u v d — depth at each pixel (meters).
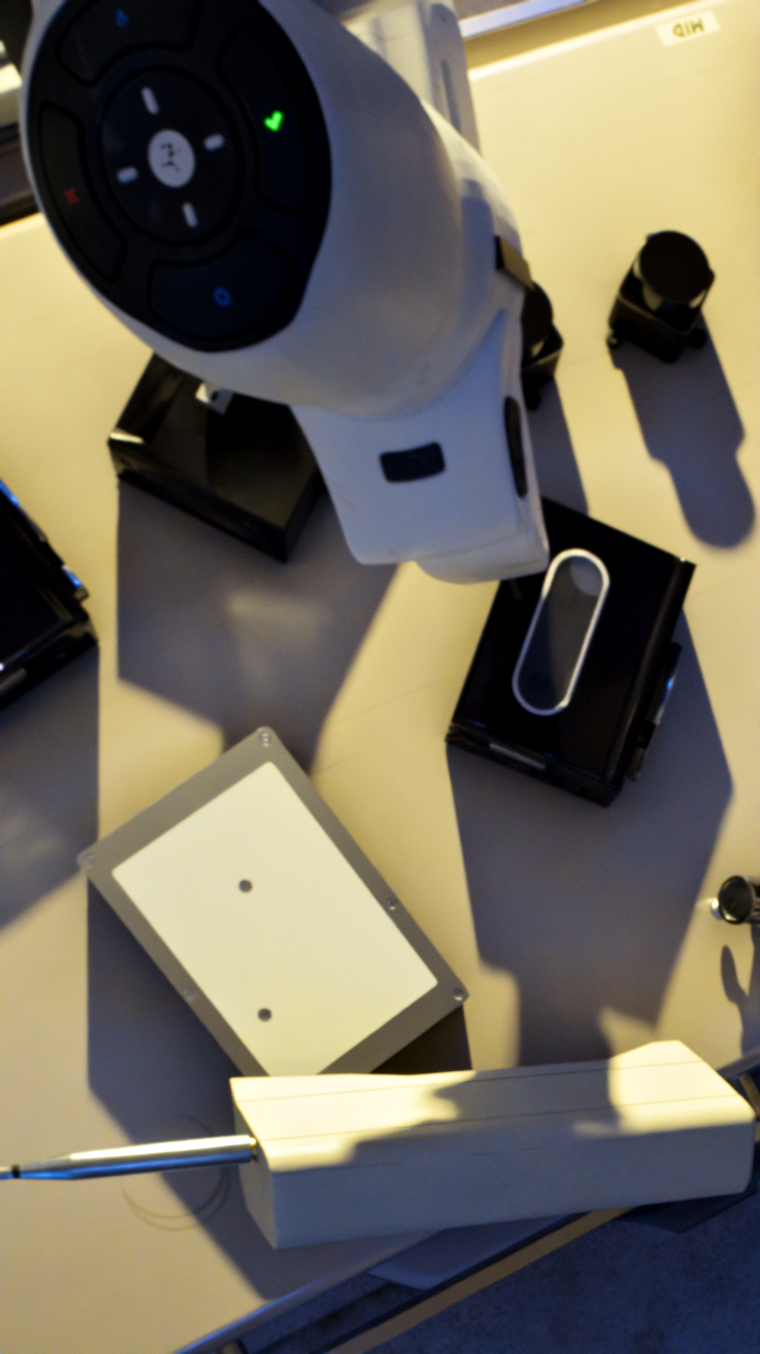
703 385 0.612
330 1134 0.489
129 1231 0.564
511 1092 0.531
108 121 0.260
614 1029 0.608
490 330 0.389
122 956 0.562
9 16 0.292
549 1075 0.548
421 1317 0.611
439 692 0.588
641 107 0.603
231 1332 0.576
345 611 0.579
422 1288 0.865
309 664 0.576
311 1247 0.581
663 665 0.579
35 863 0.554
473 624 0.591
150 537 0.561
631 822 0.608
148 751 0.562
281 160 0.261
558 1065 0.560
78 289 0.552
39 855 0.554
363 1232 0.494
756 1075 0.901
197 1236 0.570
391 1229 0.498
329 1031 0.555
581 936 0.604
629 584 0.574
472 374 0.396
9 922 0.552
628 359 0.604
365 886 0.557
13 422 0.548
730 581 0.616
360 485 0.424
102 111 0.259
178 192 0.267
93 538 0.556
